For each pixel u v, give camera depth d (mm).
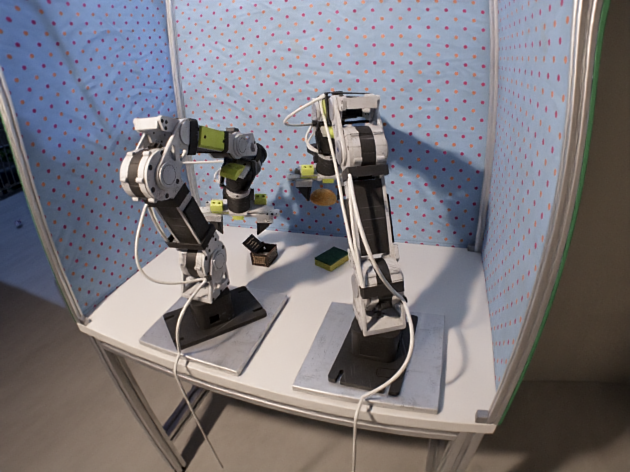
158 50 959
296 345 703
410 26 811
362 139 572
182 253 687
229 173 756
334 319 749
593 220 1023
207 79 1033
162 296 868
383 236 608
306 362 640
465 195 949
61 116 681
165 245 1099
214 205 853
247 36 942
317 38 892
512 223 616
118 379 834
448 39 796
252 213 893
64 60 658
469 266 922
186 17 964
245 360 653
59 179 699
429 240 1037
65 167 713
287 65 947
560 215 331
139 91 917
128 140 905
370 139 574
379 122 603
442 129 897
